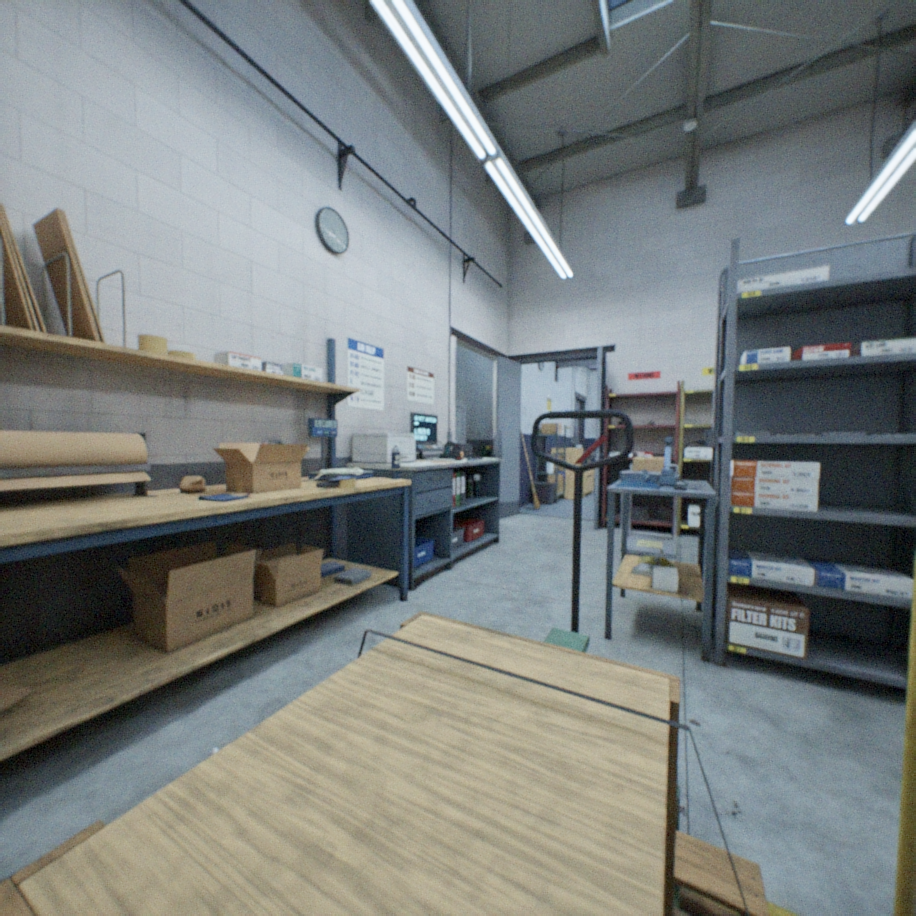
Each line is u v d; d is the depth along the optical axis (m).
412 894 0.432
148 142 2.032
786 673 1.977
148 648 1.763
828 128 4.426
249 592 2.055
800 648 1.883
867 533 2.032
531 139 4.846
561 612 2.668
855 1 3.312
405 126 3.878
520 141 4.880
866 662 1.862
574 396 10.428
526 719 0.707
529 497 7.493
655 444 5.365
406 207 3.929
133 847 0.479
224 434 2.415
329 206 3.078
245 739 0.654
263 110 2.577
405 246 3.933
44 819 1.186
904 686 1.719
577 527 1.438
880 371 1.943
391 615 2.600
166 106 2.097
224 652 1.743
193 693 1.782
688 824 1.200
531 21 3.490
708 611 2.061
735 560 2.016
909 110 4.122
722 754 1.457
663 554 3.505
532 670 0.860
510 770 0.597
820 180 4.473
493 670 0.805
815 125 4.478
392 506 3.089
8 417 1.634
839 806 1.251
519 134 4.769
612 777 0.586
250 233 2.523
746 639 1.987
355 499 2.372
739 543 2.294
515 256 6.222
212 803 0.539
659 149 4.993
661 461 3.598
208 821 0.513
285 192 2.736
